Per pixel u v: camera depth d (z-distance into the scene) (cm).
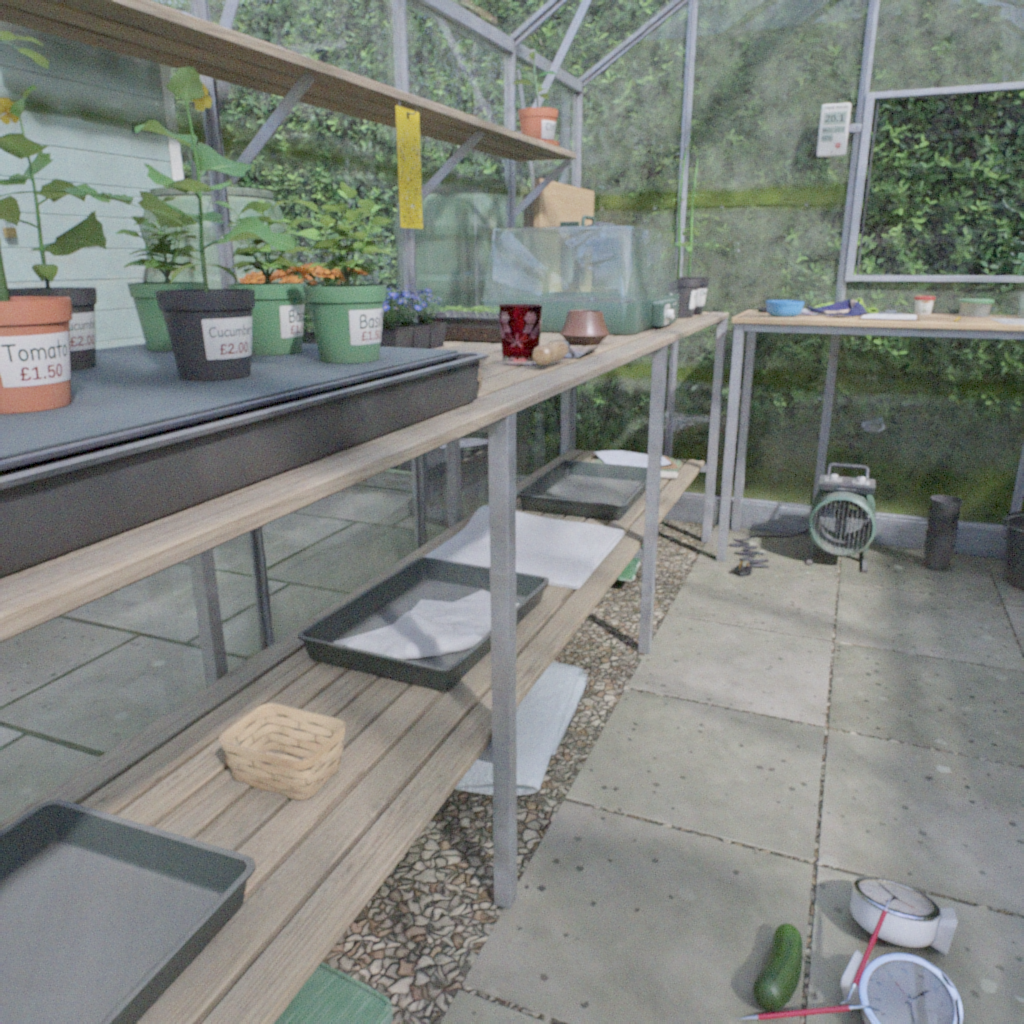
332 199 352.9
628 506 220.5
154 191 285.4
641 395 328.1
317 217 365.2
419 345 157.0
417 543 212.4
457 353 100.4
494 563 108.9
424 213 273.5
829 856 136.6
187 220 80.7
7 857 91.8
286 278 124.4
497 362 141.2
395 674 133.4
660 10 289.0
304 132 354.8
